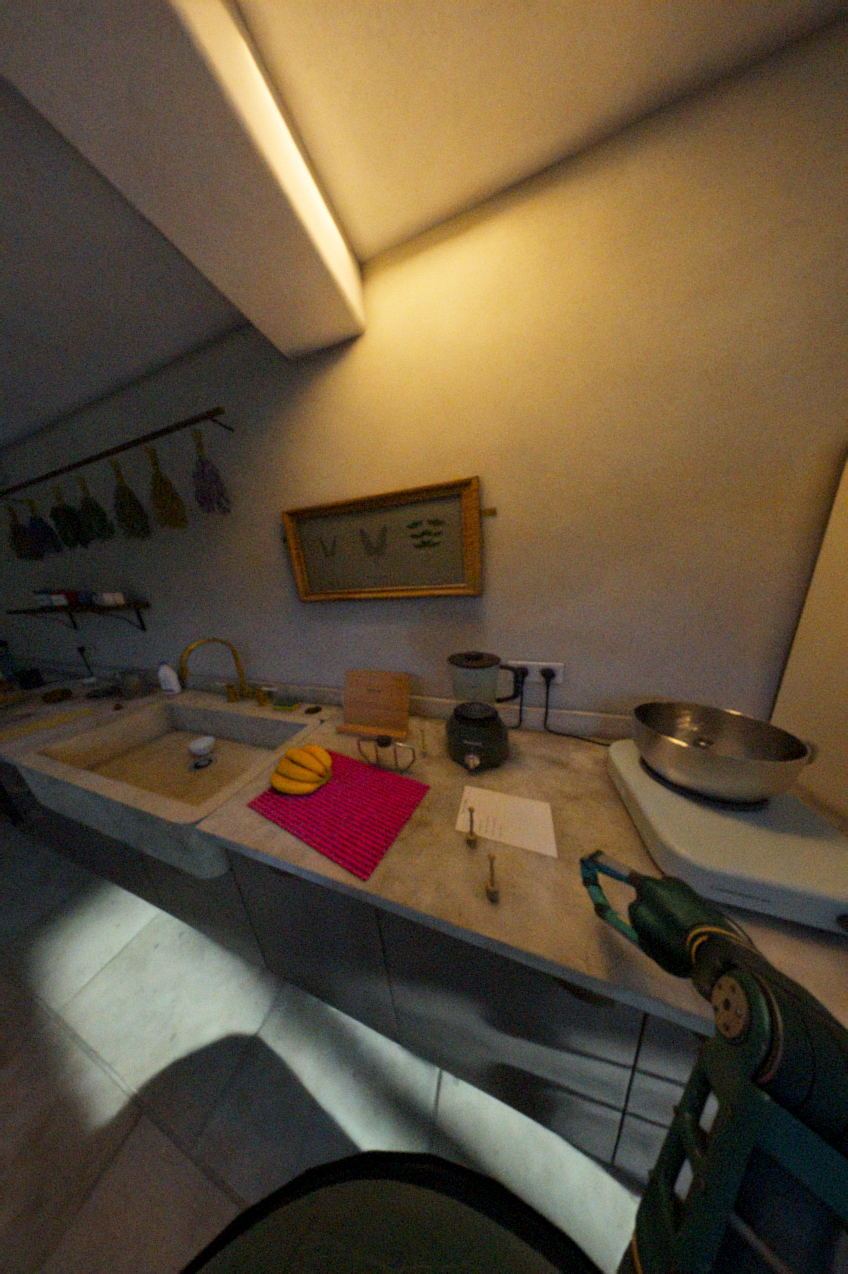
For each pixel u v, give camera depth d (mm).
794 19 427
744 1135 161
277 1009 808
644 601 722
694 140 503
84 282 724
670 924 279
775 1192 153
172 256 679
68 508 1301
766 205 497
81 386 1076
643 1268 161
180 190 472
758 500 603
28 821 1244
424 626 949
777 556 617
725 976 209
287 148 483
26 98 378
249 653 1280
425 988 554
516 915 416
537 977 439
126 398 1100
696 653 717
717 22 426
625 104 496
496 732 725
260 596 1159
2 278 704
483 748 713
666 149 515
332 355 805
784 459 574
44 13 324
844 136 454
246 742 1189
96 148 423
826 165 467
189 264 698
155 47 348
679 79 474
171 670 1408
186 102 388
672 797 523
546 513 739
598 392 639
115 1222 545
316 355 820
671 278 556
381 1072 694
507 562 805
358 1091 670
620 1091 449
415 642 978
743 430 581
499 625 864
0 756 959
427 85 465
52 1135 637
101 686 1620
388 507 863
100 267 693
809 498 578
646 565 700
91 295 756
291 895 630
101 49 347
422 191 592
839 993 324
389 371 768
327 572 1003
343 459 880
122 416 1133
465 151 540
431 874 481
